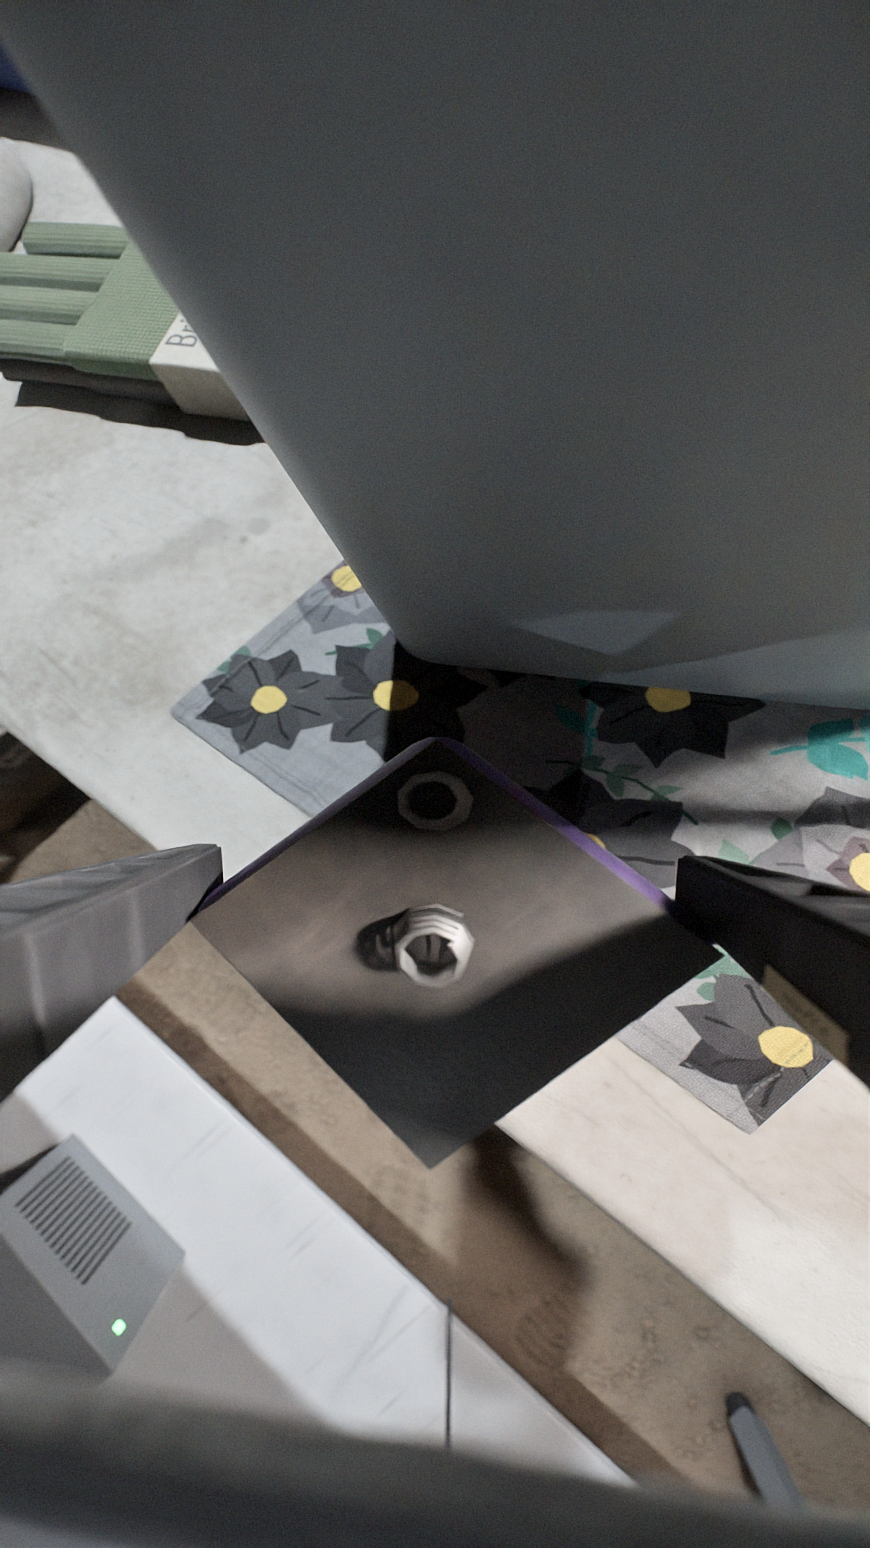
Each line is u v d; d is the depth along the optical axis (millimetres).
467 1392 543
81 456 240
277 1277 594
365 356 53
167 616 213
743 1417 647
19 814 1001
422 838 77
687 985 153
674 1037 150
